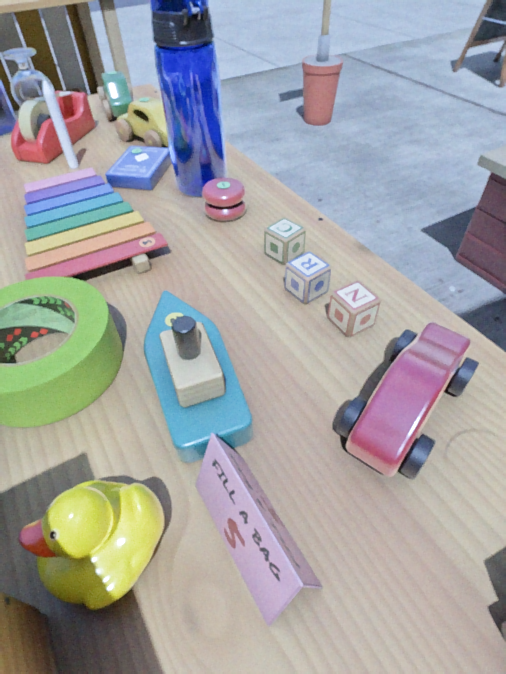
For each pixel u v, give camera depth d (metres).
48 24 1.758
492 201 1.409
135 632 0.243
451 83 2.996
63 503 0.219
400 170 2.144
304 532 0.278
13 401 0.308
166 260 0.478
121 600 0.254
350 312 0.370
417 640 0.238
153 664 0.233
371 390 0.353
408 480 0.300
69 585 0.231
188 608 0.251
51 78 1.882
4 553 0.273
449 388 0.336
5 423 0.333
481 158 1.315
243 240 0.500
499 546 0.270
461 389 0.329
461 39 3.766
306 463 0.311
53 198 0.535
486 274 1.538
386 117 2.606
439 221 1.828
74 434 0.331
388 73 3.170
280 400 0.348
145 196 0.574
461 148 2.298
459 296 1.506
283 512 0.287
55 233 0.485
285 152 2.309
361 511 0.286
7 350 0.377
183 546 0.274
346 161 2.222
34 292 0.372
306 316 0.413
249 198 0.565
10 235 0.519
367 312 0.378
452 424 0.329
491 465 0.306
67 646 0.239
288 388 0.356
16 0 1.349
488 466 0.306
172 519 0.286
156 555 0.271
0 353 0.368
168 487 0.301
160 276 0.459
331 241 0.495
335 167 2.180
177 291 0.442
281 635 0.241
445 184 2.040
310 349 0.384
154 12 0.428
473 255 1.558
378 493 0.294
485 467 0.305
